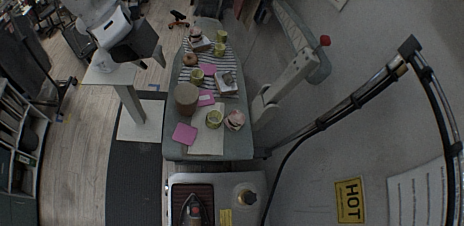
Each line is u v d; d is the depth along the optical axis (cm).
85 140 125.5
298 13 62.6
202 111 71.8
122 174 121.5
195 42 85.8
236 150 66.4
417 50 12.1
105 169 119.1
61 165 103.6
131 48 29.4
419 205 9.3
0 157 34.8
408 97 19.0
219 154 63.1
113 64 74.3
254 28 116.1
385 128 25.4
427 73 9.7
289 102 71.2
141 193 117.9
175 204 50.1
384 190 21.3
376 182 24.6
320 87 51.7
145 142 142.1
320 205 42.4
